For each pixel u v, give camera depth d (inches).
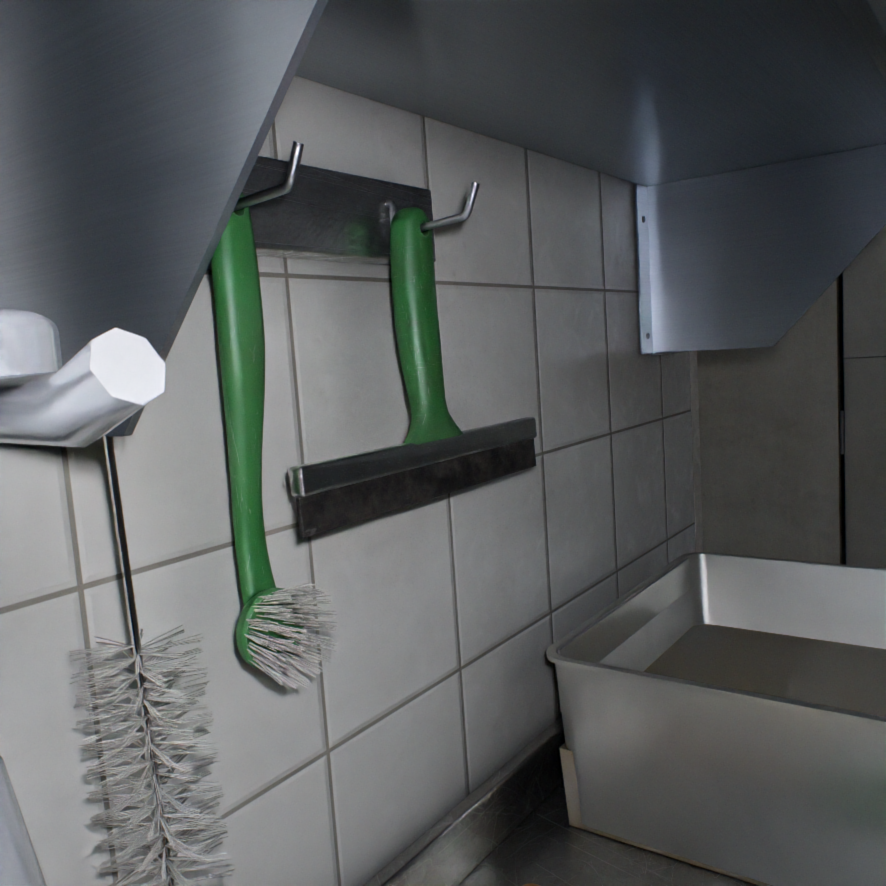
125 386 2.99
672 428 39.81
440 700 24.42
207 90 8.14
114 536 15.67
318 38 17.03
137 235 9.11
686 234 35.56
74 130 9.54
